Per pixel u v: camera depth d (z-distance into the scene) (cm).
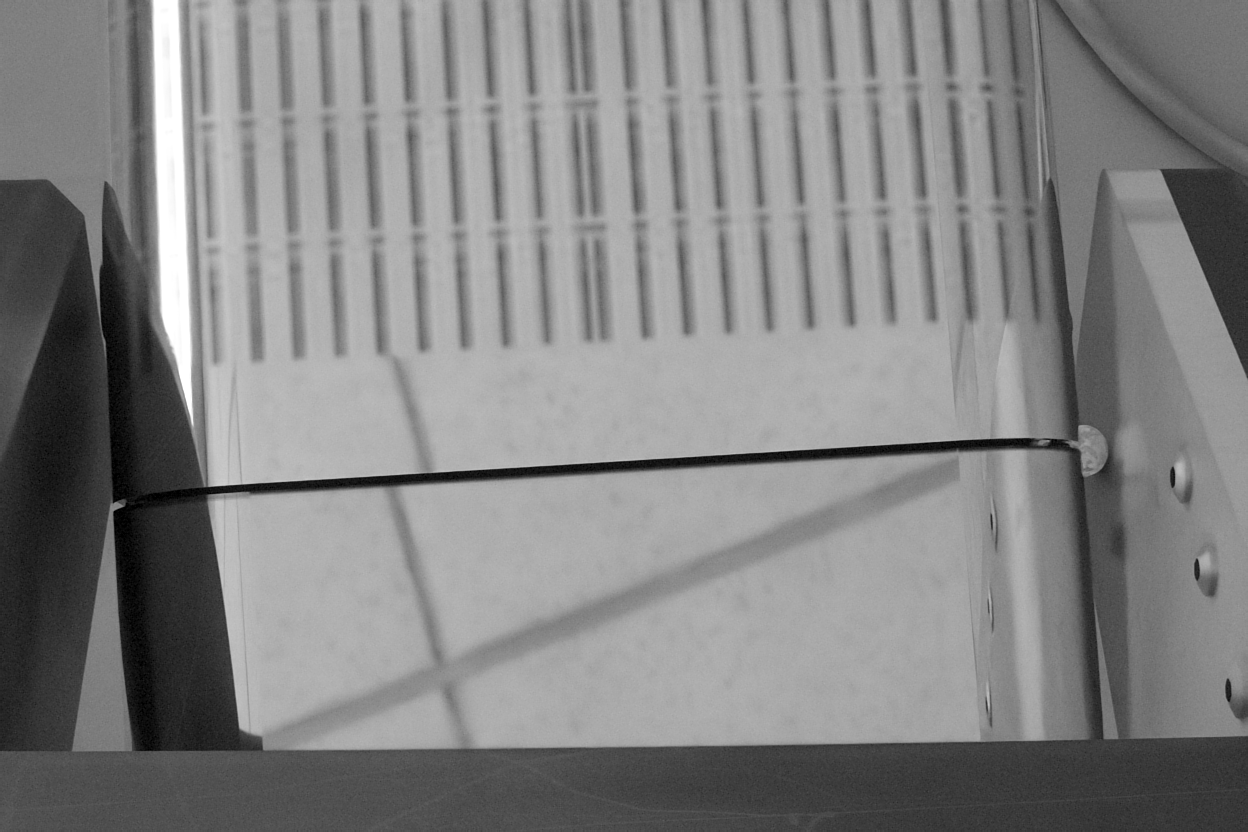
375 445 13.5
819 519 13.5
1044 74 14.3
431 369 13.5
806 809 8.4
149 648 13.5
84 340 14.4
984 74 13.9
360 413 13.5
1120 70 29.9
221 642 13.3
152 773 8.5
